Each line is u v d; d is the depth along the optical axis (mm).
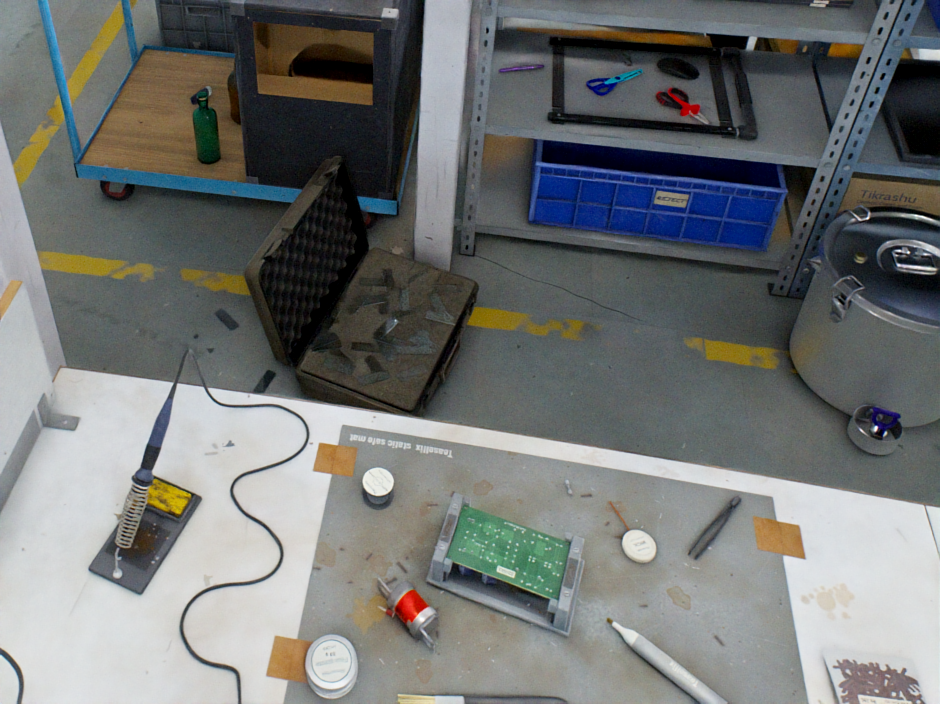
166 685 1324
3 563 1447
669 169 3040
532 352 2712
